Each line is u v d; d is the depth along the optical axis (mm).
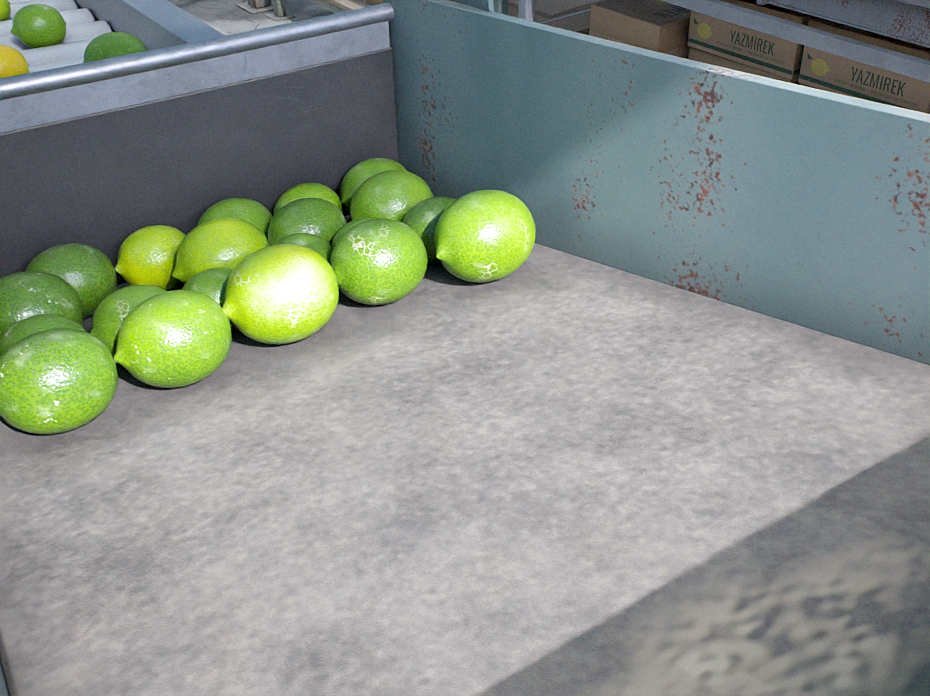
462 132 995
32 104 865
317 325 814
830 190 714
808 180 724
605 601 532
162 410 757
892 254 696
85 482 683
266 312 787
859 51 2479
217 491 657
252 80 957
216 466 683
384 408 726
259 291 785
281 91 977
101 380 724
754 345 752
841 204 711
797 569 540
